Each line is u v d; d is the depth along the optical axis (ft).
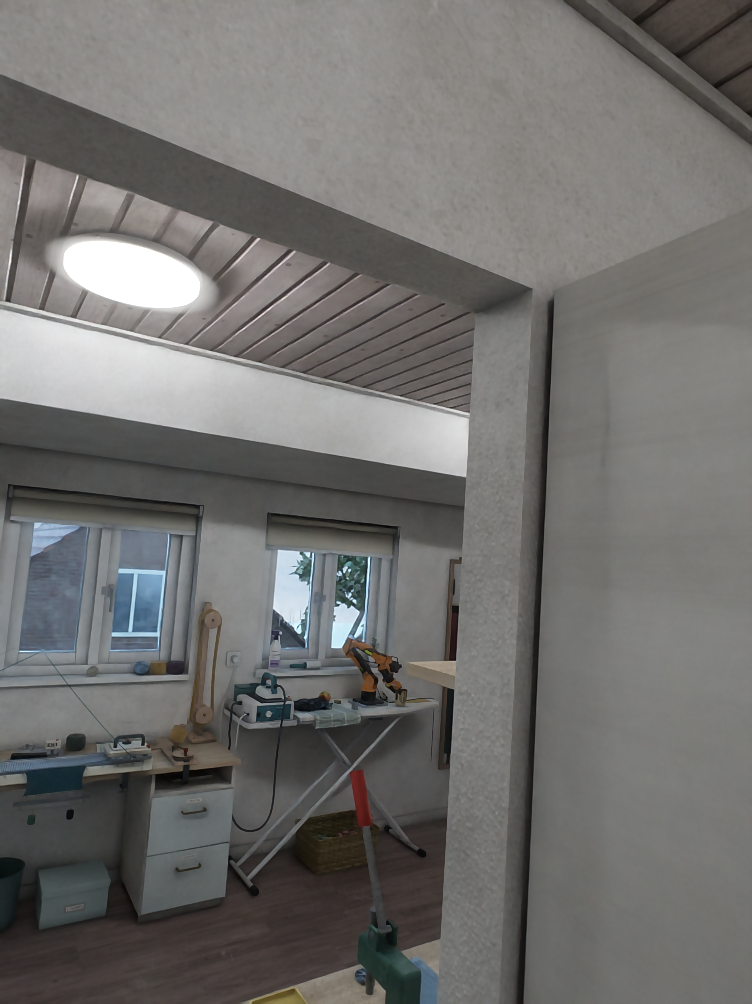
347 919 10.519
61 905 9.826
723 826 1.698
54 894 9.767
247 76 1.838
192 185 1.904
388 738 14.358
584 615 2.149
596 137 2.676
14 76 1.517
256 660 13.060
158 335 7.195
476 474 2.591
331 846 12.072
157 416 8.021
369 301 5.872
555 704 2.211
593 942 1.987
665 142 2.944
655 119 2.909
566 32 2.601
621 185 2.754
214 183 1.886
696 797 1.766
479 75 2.330
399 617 14.657
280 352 7.497
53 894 9.760
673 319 1.986
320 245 2.212
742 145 3.314
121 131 1.679
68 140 1.731
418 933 10.256
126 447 10.097
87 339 7.121
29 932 9.585
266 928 10.107
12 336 6.820
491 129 2.351
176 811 10.224
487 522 2.505
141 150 1.753
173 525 12.131
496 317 2.591
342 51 2.016
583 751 2.094
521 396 2.421
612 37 2.758
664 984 1.785
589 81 2.667
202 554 12.275
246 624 12.688
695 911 1.735
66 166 1.851
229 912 10.488
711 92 3.064
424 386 8.492
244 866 12.078
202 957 9.273
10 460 10.617
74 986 8.481
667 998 1.774
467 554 2.584
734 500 1.767
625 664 1.998
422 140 2.174
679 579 1.877
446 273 2.357
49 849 10.682
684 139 3.029
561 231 2.534
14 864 10.106
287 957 9.408
